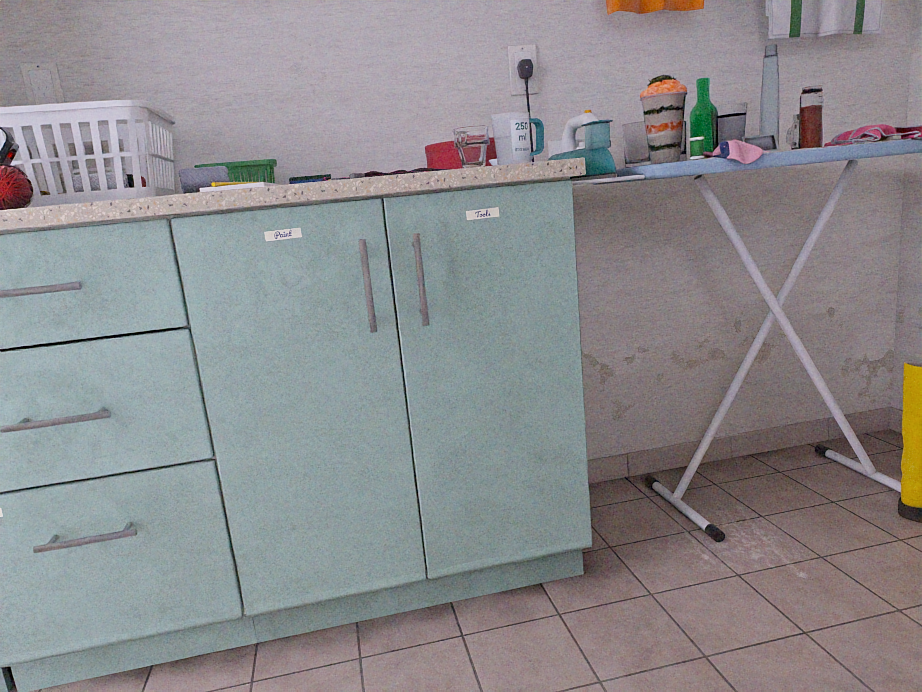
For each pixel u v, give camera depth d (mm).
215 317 1132
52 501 1139
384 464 1248
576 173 1186
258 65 1521
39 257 1058
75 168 1488
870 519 1577
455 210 1178
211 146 1535
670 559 1493
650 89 1380
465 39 1601
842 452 1951
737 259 1869
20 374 1088
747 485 1805
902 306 1989
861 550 1457
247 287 1132
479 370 1248
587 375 1848
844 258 1939
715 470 1914
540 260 1228
